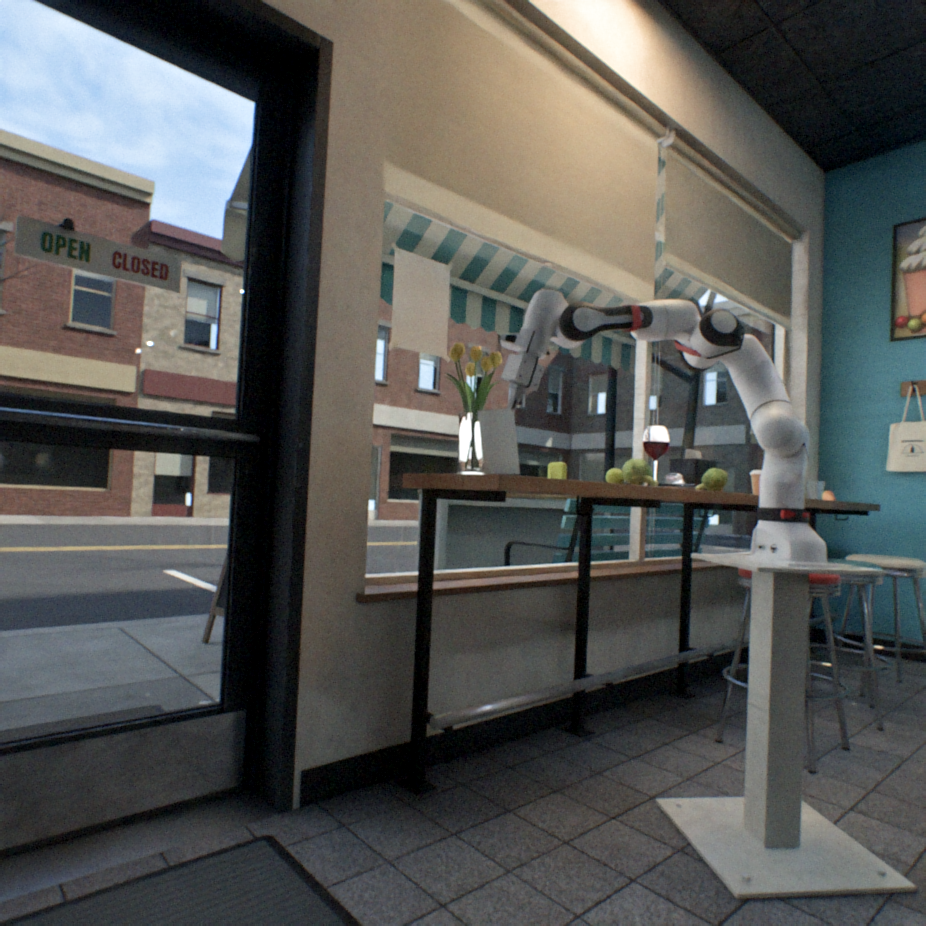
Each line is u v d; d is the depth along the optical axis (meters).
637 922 1.313
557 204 2.576
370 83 1.880
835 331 4.226
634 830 1.686
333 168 1.798
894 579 3.251
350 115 1.834
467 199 2.249
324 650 1.782
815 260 4.226
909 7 2.897
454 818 1.710
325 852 1.518
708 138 3.247
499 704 1.907
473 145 2.267
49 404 1.476
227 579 1.777
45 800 1.469
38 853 1.445
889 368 3.976
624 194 2.895
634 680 2.799
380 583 2.057
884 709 2.825
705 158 3.349
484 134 2.305
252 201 1.815
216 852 1.490
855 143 3.989
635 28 2.805
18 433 1.436
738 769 2.111
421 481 1.861
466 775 1.980
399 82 2.052
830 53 3.214
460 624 2.122
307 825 1.637
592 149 2.737
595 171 2.749
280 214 1.859
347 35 1.827
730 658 3.410
